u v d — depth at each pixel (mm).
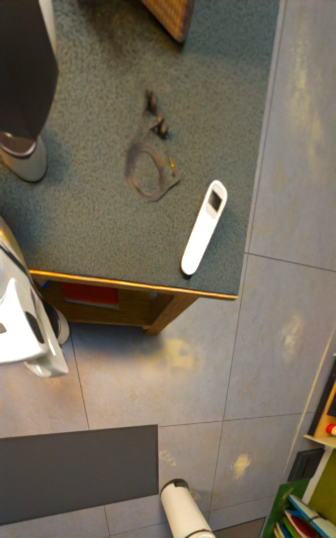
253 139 320
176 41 256
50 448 1201
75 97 251
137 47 249
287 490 2273
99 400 1171
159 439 1424
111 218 309
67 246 307
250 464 1865
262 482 2054
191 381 1302
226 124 303
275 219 1044
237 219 360
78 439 1231
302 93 865
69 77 243
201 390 1355
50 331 261
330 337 1500
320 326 1429
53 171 271
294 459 2052
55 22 225
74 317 762
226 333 1233
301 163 973
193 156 307
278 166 950
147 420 1327
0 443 1101
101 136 271
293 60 814
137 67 255
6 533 1370
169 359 1193
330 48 832
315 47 817
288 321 1331
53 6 221
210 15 255
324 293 1323
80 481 1367
